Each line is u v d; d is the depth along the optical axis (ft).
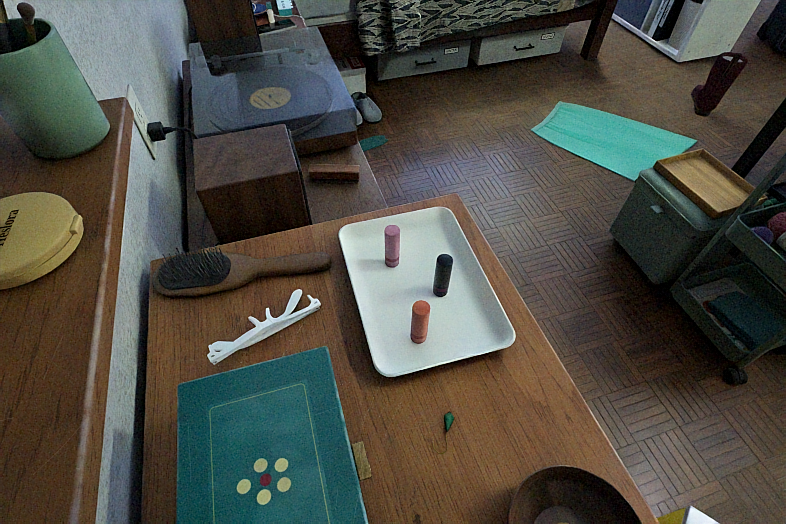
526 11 7.757
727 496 3.909
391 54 8.023
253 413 1.249
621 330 4.976
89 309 0.800
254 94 3.439
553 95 8.103
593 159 6.884
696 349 4.822
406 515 1.352
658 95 8.085
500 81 8.427
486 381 1.626
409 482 1.411
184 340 1.740
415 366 1.634
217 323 1.788
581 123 7.490
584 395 4.499
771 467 4.058
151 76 3.110
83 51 1.963
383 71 8.228
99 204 0.975
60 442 0.652
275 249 2.038
